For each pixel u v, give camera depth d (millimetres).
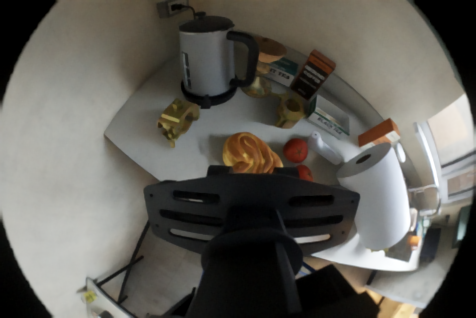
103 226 448
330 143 382
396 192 161
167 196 79
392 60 152
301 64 414
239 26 379
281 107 351
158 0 172
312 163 356
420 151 253
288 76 379
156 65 394
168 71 406
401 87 191
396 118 297
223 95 364
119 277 658
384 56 168
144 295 788
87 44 108
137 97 367
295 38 336
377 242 186
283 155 354
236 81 325
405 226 135
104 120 312
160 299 809
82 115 217
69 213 228
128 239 736
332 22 203
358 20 135
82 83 167
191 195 93
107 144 368
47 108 87
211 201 96
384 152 194
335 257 285
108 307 215
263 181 72
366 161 242
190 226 80
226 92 360
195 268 983
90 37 101
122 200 573
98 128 300
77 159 248
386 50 145
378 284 682
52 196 150
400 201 153
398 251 318
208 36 187
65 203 210
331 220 79
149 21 221
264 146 309
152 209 82
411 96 172
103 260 449
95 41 124
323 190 68
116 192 508
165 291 856
